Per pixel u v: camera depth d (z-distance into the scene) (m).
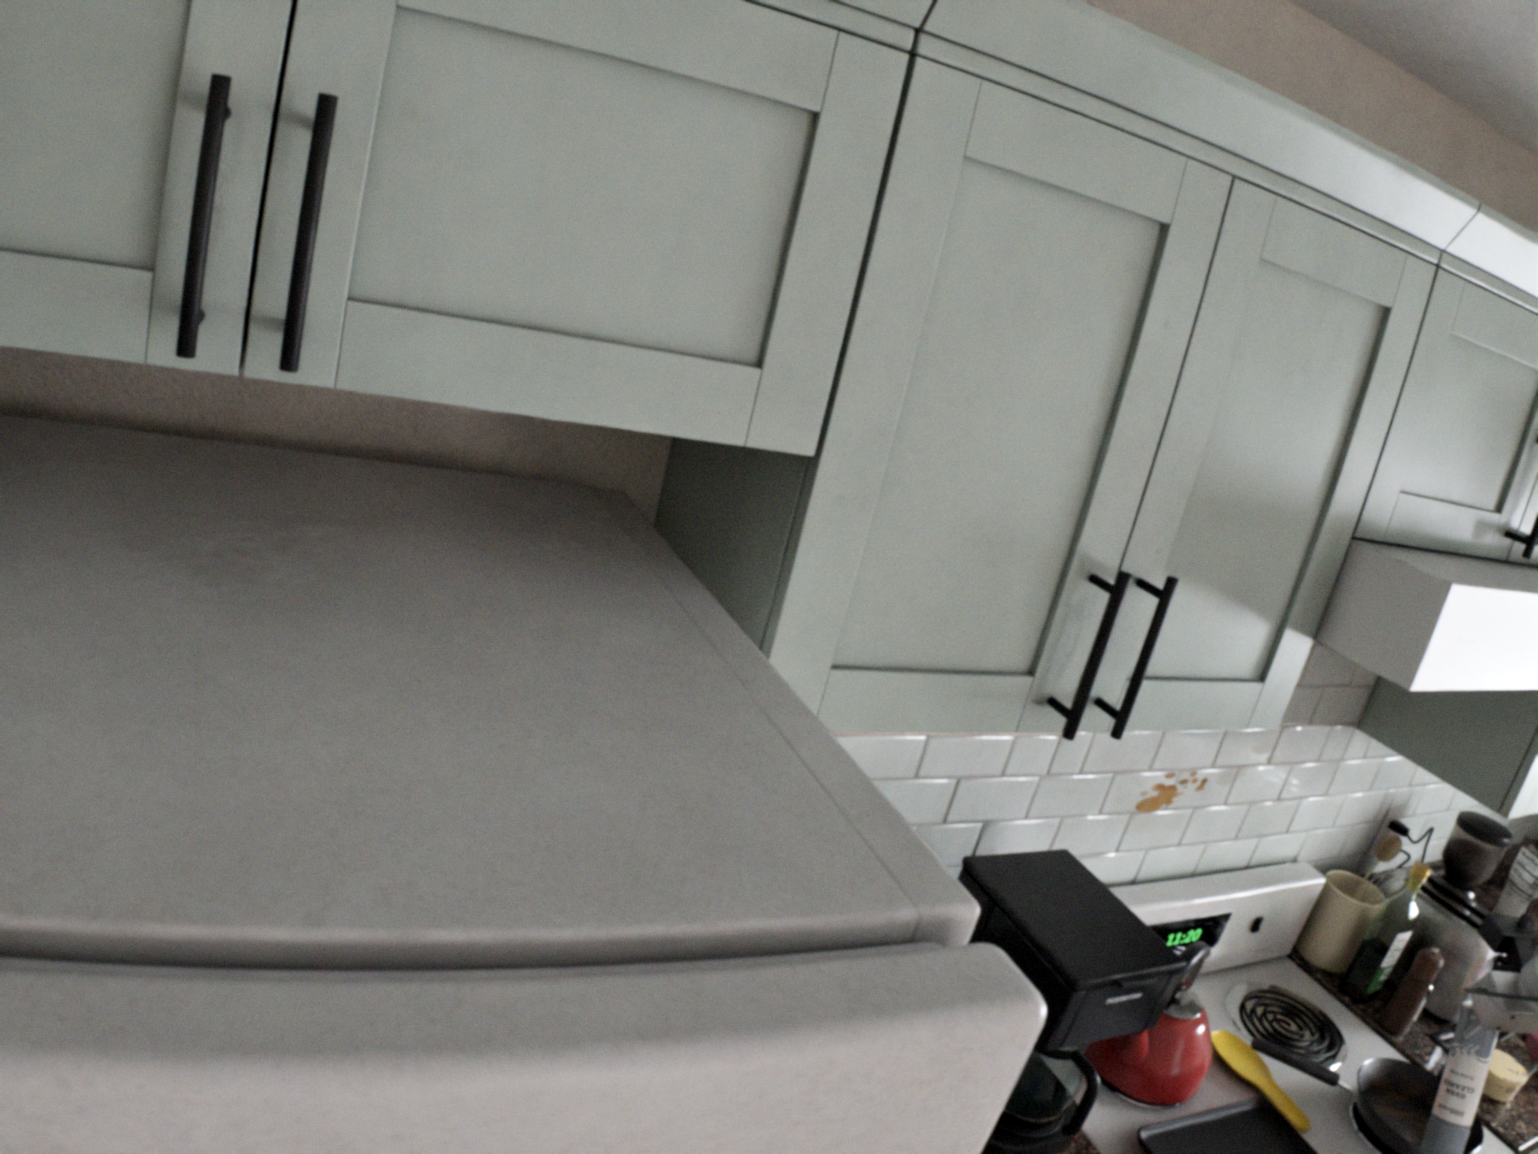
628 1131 0.337
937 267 0.772
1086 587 0.912
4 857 0.335
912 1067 0.374
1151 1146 1.217
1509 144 1.395
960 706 0.907
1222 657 1.020
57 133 0.559
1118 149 0.782
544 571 0.763
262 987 0.319
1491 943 1.082
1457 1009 1.541
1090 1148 1.216
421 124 0.627
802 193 0.713
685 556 1.021
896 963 0.405
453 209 0.650
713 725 0.578
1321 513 1.005
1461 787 1.484
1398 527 1.051
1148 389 0.865
